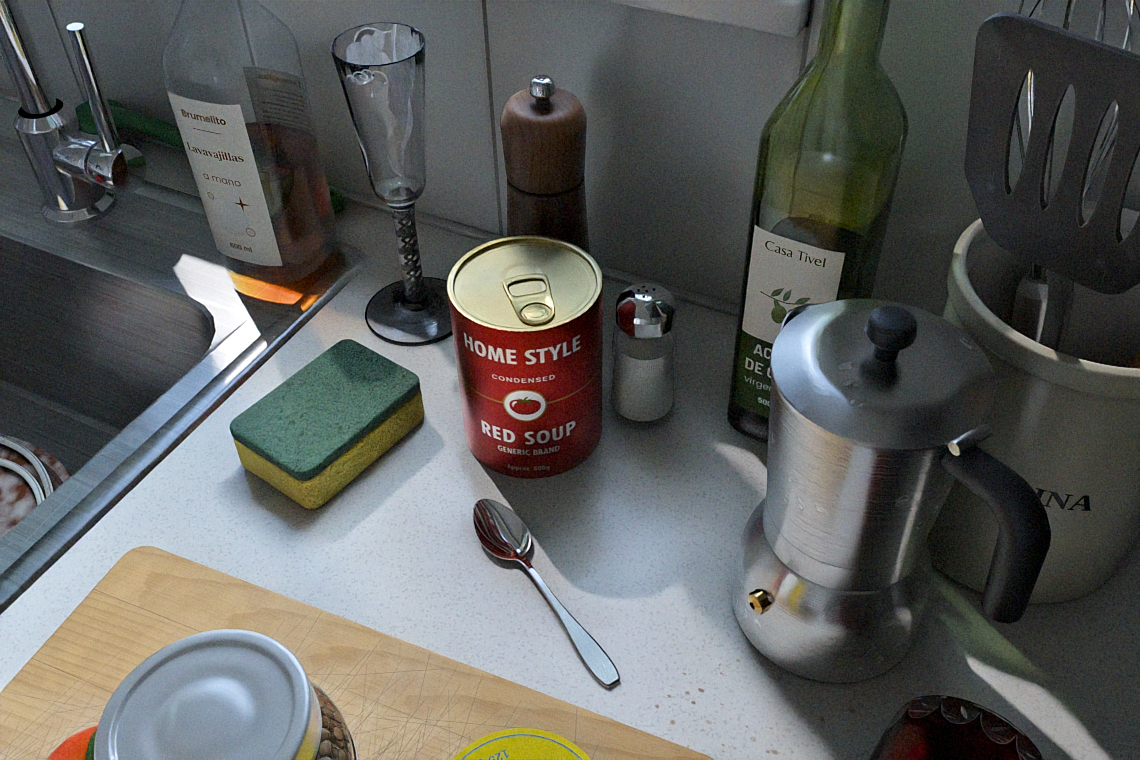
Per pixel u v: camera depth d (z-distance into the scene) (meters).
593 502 0.592
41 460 0.827
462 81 0.697
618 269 0.737
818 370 0.420
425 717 0.478
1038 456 0.471
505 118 0.580
